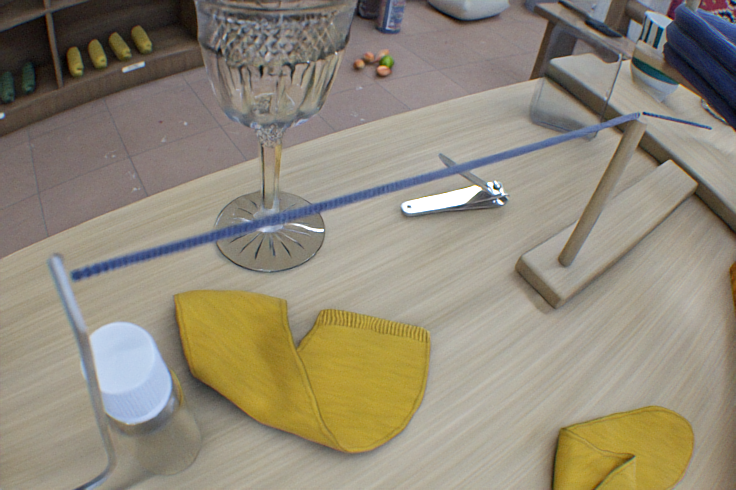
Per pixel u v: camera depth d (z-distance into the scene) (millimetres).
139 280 272
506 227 339
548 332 284
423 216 336
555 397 255
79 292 260
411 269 304
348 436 226
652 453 230
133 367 151
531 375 263
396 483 216
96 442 205
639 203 360
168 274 278
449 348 270
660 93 522
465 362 265
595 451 220
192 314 246
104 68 1677
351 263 301
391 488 214
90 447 202
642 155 438
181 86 1809
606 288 313
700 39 302
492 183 347
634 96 484
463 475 221
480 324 283
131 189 1409
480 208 349
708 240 367
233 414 229
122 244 288
